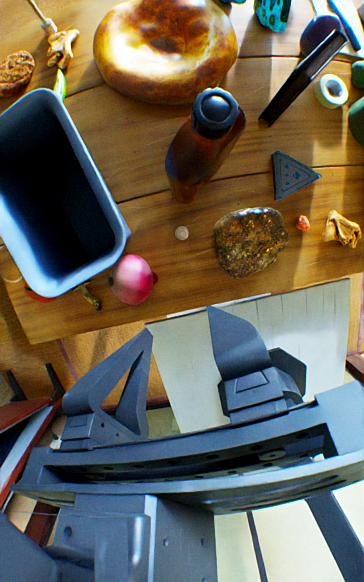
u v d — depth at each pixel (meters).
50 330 0.398
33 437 0.932
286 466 0.317
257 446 0.067
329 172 0.319
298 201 0.336
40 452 0.092
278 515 0.646
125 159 0.307
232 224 0.291
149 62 0.228
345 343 0.459
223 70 0.234
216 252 0.327
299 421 0.061
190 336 0.437
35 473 0.083
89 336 1.169
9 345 1.174
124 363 0.129
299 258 0.369
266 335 0.443
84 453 0.083
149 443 0.079
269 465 0.080
